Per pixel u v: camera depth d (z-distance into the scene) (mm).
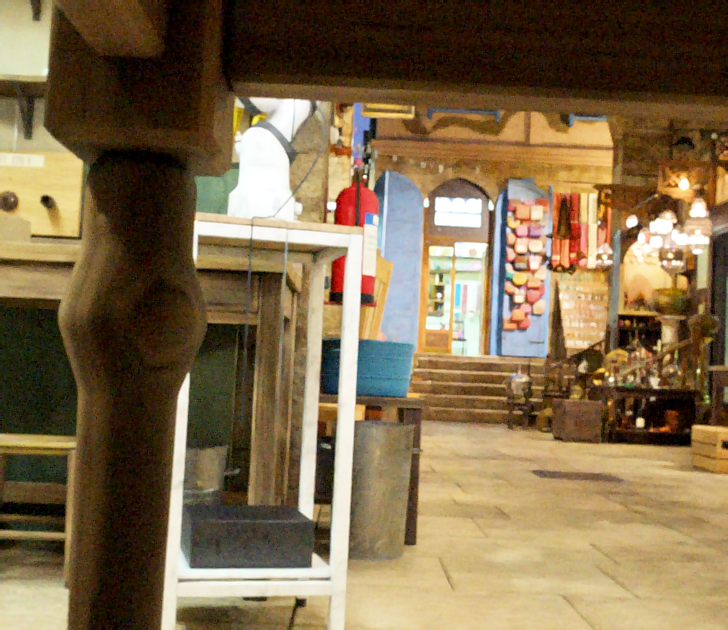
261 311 2426
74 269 245
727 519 4423
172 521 1932
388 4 250
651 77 249
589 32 250
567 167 19622
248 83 251
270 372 2418
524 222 19123
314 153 3042
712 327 11000
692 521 4294
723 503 5079
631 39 250
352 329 2048
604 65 249
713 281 12189
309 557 2070
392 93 254
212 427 2987
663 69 249
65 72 236
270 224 2011
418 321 19424
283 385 2915
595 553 3327
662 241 13686
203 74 236
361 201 3111
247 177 2151
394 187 19465
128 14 206
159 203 243
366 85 250
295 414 2993
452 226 19699
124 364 238
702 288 12241
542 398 12614
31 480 2974
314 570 2053
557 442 10086
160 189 243
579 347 18160
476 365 15416
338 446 2036
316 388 2379
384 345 3403
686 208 13382
